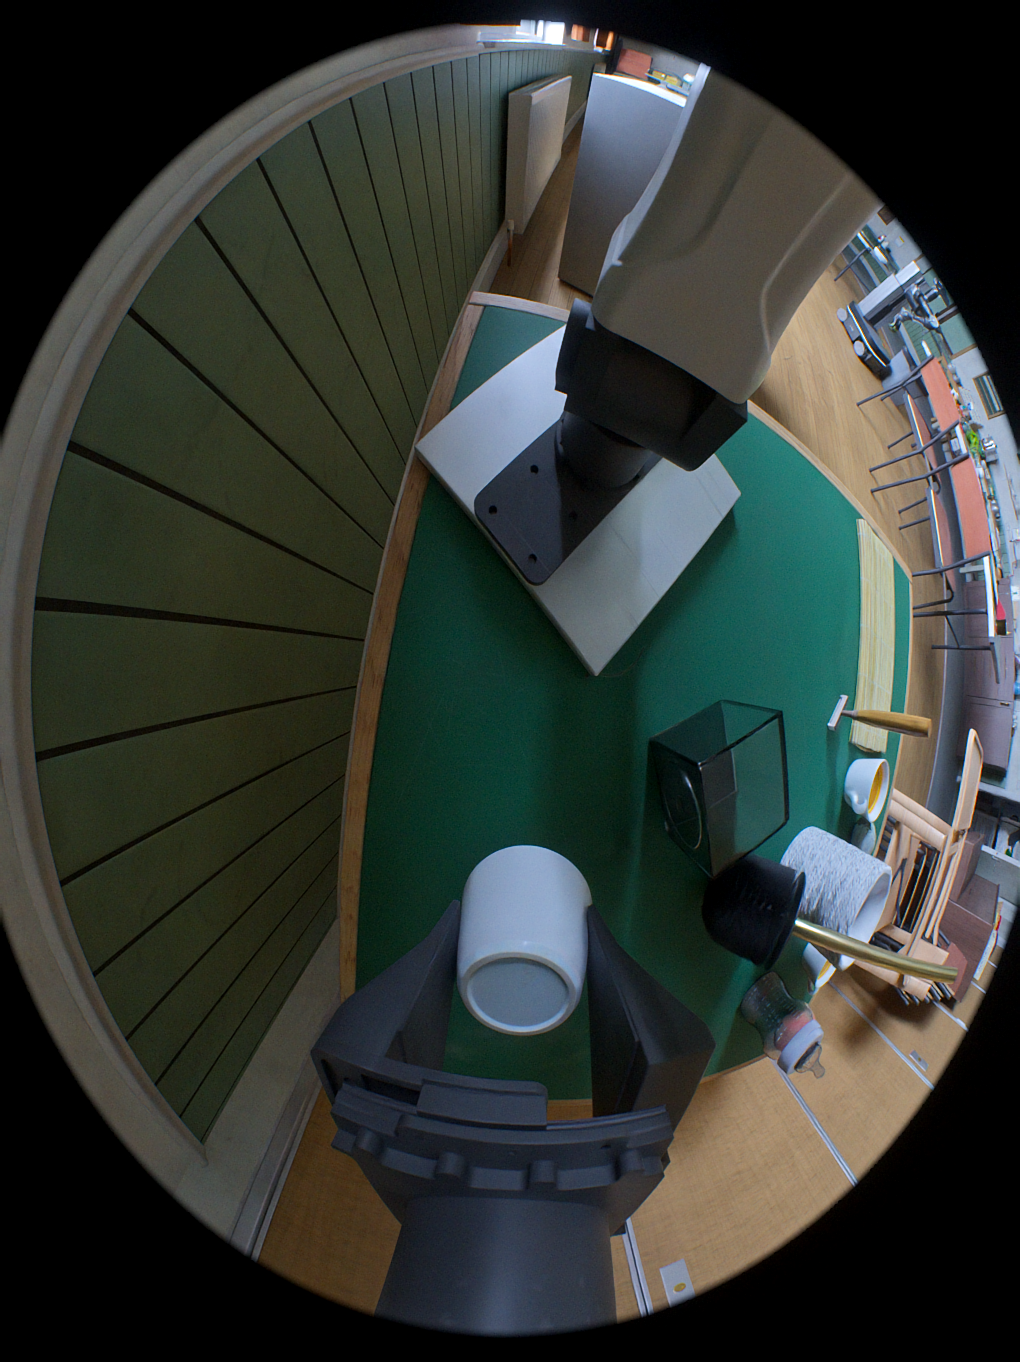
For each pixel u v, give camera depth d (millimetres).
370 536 702
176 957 210
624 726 259
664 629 257
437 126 183
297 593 471
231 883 356
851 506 258
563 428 206
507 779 258
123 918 137
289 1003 501
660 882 266
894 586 264
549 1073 274
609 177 407
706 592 257
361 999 73
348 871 259
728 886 220
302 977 587
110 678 151
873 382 939
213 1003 262
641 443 134
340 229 222
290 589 449
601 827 262
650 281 61
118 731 164
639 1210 189
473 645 254
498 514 225
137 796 188
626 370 102
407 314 509
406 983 83
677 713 260
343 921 261
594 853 263
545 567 227
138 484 143
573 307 102
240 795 385
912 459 969
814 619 261
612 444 169
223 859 341
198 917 271
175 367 130
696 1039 56
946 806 1118
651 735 260
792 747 265
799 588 259
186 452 188
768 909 194
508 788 259
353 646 741
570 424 188
